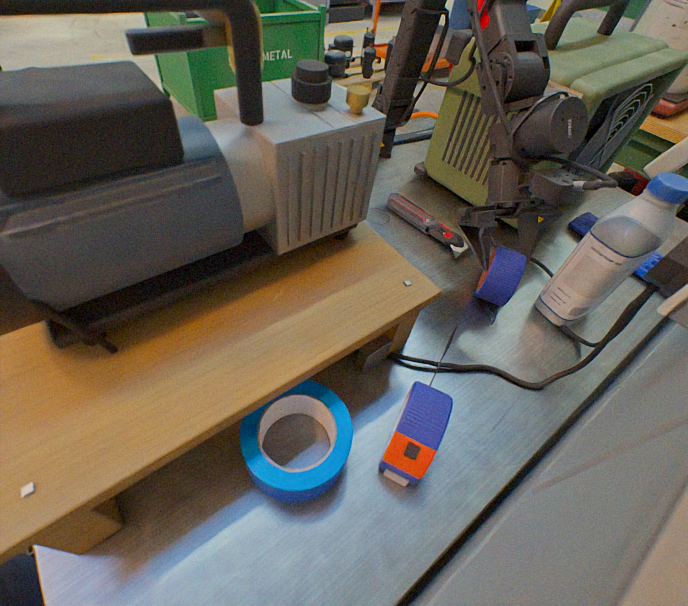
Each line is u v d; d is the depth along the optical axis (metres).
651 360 0.453
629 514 0.175
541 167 0.603
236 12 0.256
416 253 0.648
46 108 0.223
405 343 0.514
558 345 0.547
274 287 0.406
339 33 4.339
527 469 0.478
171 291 0.351
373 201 0.736
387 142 0.824
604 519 0.191
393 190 0.768
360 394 0.465
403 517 0.380
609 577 0.146
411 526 0.376
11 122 0.210
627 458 0.238
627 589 0.139
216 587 0.330
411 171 0.825
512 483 0.477
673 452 0.195
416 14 0.604
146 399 0.311
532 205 0.555
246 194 0.325
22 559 0.563
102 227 0.262
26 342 0.334
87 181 0.257
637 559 0.149
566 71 0.528
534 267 0.656
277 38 2.401
